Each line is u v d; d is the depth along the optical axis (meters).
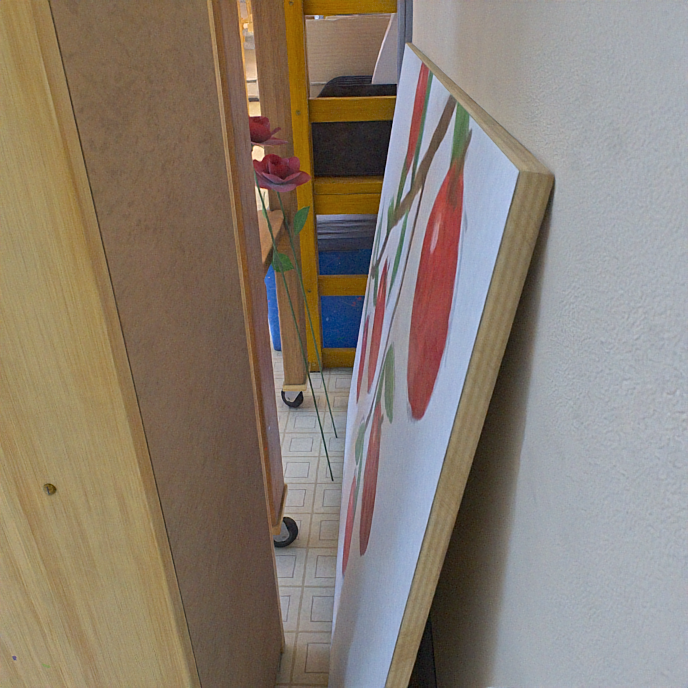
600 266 0.163
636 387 0.141
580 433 0.181
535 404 0.232
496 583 0.312
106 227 0.280
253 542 0.603
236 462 0.533
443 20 0.540
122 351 0.297
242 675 0.551
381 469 0.488
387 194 0.906
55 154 0.244
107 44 0.283
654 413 0.132
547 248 0.214
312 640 0.806
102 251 0.276
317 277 1.304
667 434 0.126
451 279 0.297
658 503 0.130
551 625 0.212
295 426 1.224
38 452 0.314
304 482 1.077
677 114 0.121
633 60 0.142
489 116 0.307
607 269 0.158
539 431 0.227
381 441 0.517
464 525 0.427
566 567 0.195
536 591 0.232
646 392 0.136
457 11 0.447
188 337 0.401
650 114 0.133
